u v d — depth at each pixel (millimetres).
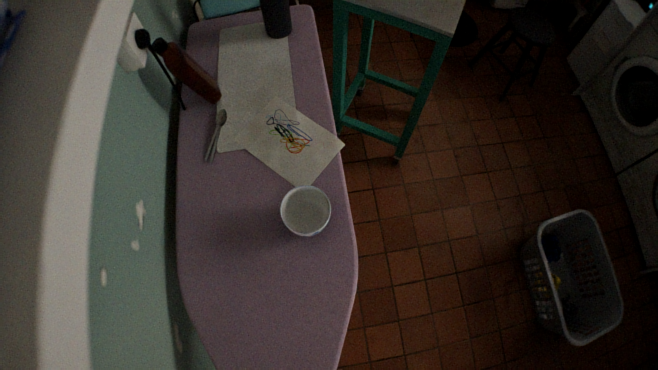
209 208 672
